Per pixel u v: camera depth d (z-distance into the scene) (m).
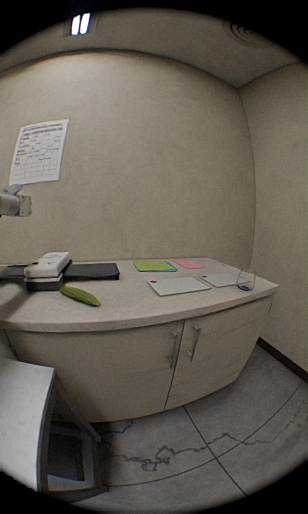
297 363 0.754
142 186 0.997
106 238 1.015
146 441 0.496
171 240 1.152
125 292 0.571
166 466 0.305
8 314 0.331
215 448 0.380
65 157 0.795
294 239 0.947
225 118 1.011
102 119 0.780
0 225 0.754
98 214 0.962
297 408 0.389
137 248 1.093
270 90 0.531
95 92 0.675
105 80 0.646
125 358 0.464
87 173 0.871
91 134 0.797
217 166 1.115
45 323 0.342
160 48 0.474
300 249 0.894
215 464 0.255
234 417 0.581
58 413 0.465
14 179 0.708
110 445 0.444
